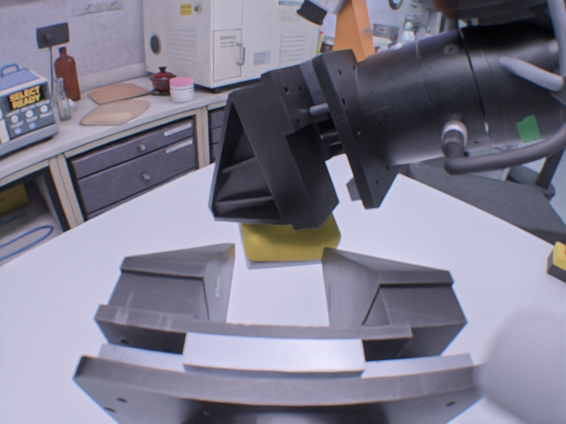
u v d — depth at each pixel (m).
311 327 0.073
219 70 1.022
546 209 1.039
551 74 0.088
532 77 0.092
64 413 0.313
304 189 0.137
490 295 0.528
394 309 0.082
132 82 1.242
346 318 0.119
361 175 0.137
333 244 0.196
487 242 0.661
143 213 0.689
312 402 0.057
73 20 0.981
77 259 0.554
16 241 0.826
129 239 0.615
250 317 0.488
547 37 0.092
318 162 0.148
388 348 0.074
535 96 0.100
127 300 0.079
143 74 1.325
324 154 0.147
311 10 0.154
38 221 0.916
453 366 0.069
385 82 0.136
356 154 0.134
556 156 1.900
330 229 0.197
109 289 0.506
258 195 0.178
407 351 0.085
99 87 1.193
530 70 0.092
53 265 0.532
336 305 0.138
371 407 0.060
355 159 0.135
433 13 3.558
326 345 0.069
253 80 1.276
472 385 0.059
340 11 0.141
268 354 0.067
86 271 0.532
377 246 0.641
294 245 0.188
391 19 2.882
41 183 0.858
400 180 0.874
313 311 0.503
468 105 0.117
